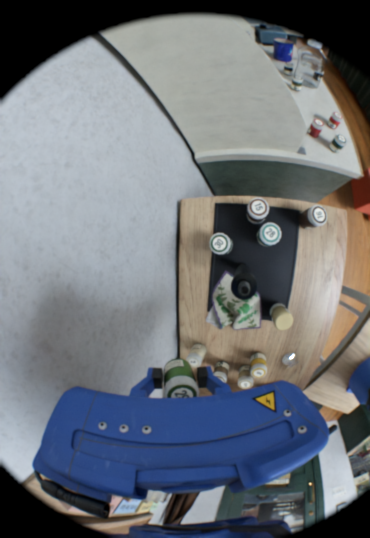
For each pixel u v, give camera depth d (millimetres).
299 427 53
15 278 58
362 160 540
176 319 365
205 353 321
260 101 126
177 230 326
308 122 198
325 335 242
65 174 80
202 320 323
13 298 56
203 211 277
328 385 289
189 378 126
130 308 200
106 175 124
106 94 68
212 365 340
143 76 79
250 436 59
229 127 213
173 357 361
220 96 130
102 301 150
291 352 272
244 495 470
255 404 82
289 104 112
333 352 303
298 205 219
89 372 125
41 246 77
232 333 307
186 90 119
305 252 233
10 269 53
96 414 62
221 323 287
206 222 280
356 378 234
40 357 73
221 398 91
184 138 283
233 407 82
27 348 63
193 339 340
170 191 270
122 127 116
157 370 131
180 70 76
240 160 326
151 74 78
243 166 356
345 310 898
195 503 422
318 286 234
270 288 265
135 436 55
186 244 301
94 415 61
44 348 79
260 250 258
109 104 80
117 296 174
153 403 83
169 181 260
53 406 71
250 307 252
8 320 51
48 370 78
